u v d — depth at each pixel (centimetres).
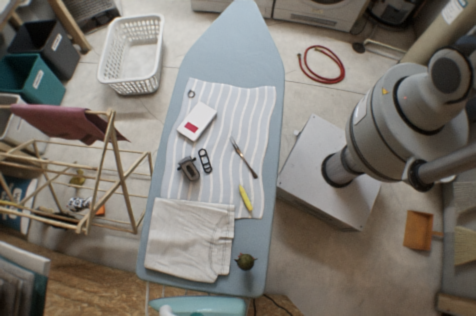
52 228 149.9
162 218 71.9
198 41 93.2
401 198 165.8
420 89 56.5
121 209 157.2
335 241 155.8
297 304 142.8
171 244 69.2
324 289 146.0
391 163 71.1
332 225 149.6
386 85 67.8
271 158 79.9
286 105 184.5
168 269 67.1
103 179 93.8
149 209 73.6
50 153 166.5
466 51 43.3
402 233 157.9
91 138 101.6
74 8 173.3
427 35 149.7
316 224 159.0
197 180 76.9
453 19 124.3
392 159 69.4
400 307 141.6
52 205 154.9
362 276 148.7
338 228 148.8
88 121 81.5
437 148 62.3
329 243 155.4
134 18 174.7
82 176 93.7
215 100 85.4
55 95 169.8
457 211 136.3
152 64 191.6
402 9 188.1
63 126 84.1
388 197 165.8
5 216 139.5
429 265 150.6
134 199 159.7
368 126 73.3
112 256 147.4
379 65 201.2
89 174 163.3
